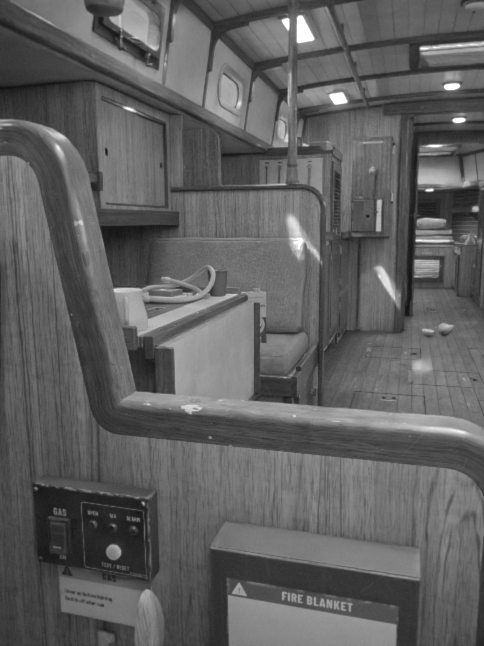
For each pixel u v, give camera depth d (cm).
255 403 52.3
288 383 204.1
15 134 51.6
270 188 243.7
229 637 48.6
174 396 54.6
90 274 52.1
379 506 48.0
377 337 479.6
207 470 51.9
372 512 48.2
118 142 210.5
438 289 821.2
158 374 121.2
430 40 304.0
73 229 51.6
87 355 53.3
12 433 57.2
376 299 501.9
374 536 48.5
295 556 46.3
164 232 261.2
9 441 57.5
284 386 204.7
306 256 239.5
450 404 301.5
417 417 48.2
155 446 52.9
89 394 53.9
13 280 54.2
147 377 143.0
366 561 45.6
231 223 251.9
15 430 57.1
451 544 46.8
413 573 44.0
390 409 294.3
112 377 53.2
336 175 430.2
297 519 50.2
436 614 48.2
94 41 177.6
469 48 352.0
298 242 238.1
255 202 247.4
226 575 47.7
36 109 199.6
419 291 798.8
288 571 46.1
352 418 48.1
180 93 244.9
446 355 412.9
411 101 468.1
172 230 260.0
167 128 250.5
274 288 237.5
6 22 137.8
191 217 256.5
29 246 53.2
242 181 397.8
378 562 45.4
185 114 254.1
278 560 46.1
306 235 243.7
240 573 47.3
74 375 54.1
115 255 269.9
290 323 234.7
